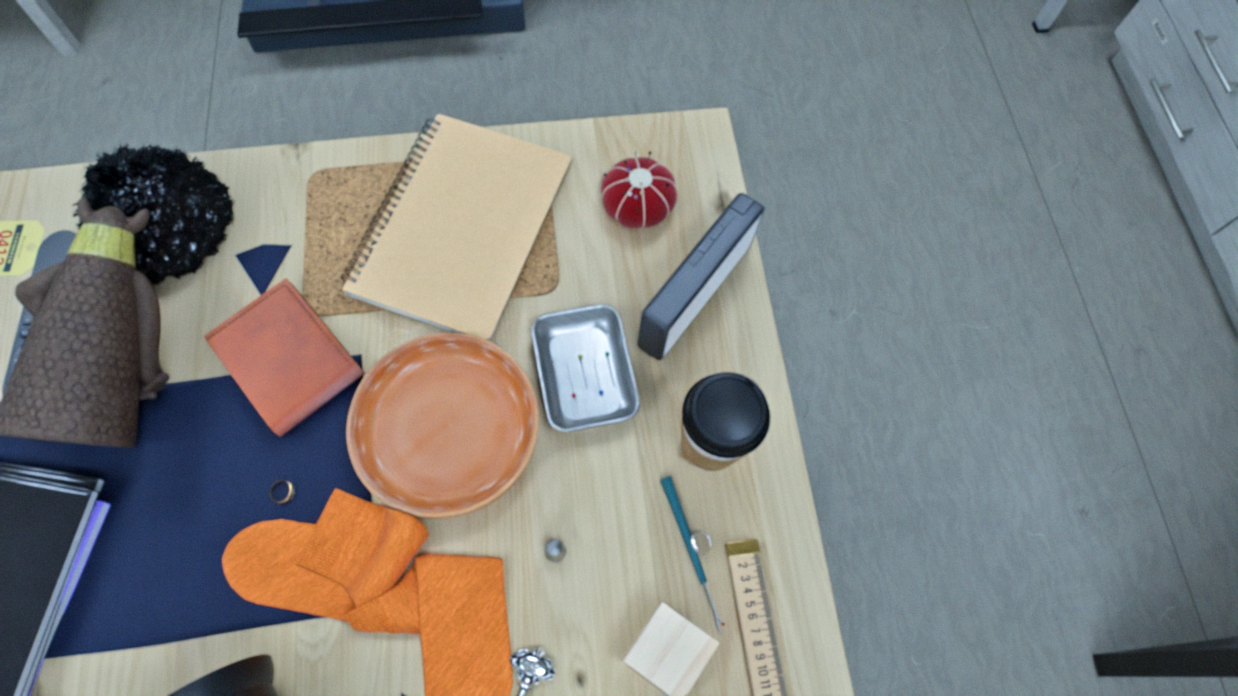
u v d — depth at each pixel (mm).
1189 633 1469
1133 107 1962
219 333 680
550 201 742
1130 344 1704
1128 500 1568
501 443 657
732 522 644
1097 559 1522
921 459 1594
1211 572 1515
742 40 2013
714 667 601
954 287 1749
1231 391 1665
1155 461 1601
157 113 1889
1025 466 1592
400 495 633
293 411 651
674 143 789
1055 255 1787
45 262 707
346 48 1977
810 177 1854
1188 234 1818
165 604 608
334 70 1949
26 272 719
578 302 718
